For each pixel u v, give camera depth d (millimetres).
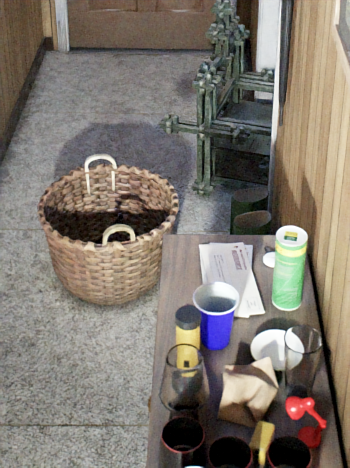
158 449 1498
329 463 1481
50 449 2372
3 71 3713
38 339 2745
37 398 2531
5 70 3751
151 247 2778
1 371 2621
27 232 3240
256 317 1799
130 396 2546
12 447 2375
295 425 1552
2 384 2575
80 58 4606
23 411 2487
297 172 2315
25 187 3507
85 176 3080
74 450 2371
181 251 1989
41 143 3817
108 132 3917
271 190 3061
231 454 1456
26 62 4202
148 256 2793
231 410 1562
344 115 1578
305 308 1827
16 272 3034
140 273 3036
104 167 3083
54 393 2549
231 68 3683
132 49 4706
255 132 3343
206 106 3286
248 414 1565
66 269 2803
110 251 2686
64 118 4022
